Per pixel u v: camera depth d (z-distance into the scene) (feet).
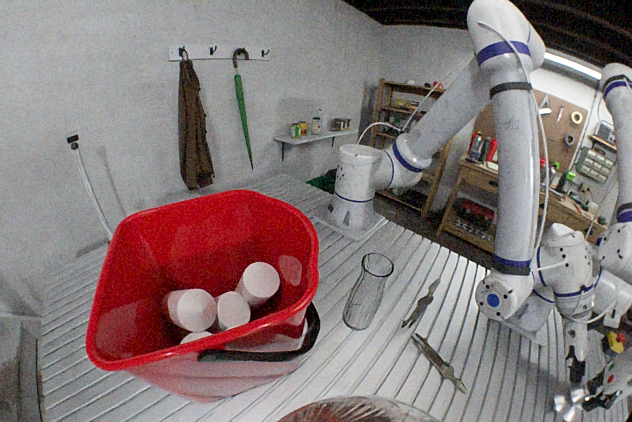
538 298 1.270
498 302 1.035
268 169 5.922
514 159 0.919
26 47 1.016
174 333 1.322
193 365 0.635
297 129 5.306
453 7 3.819
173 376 0.625
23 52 1.015
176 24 2.640
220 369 0.750
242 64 3.988
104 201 3.070
